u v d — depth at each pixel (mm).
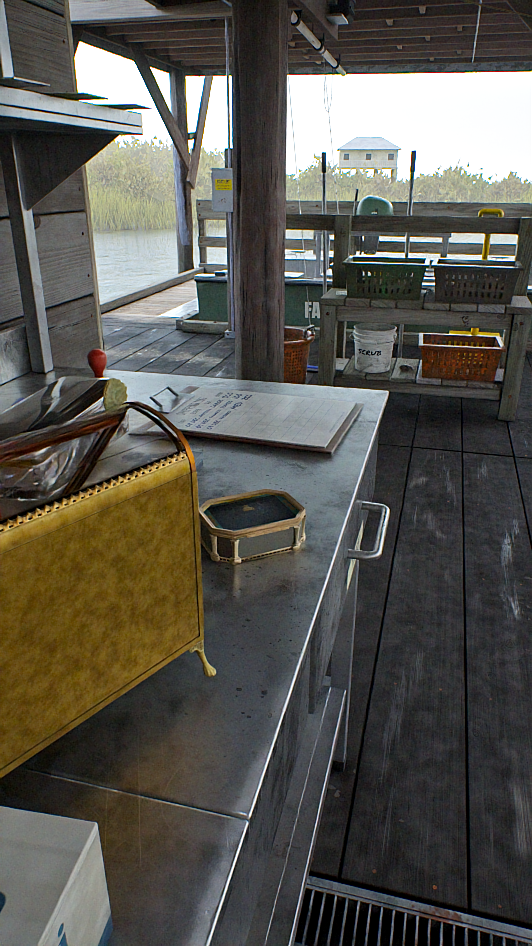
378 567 2298
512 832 1370
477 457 3202
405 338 5309
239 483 826
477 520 2615
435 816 1404
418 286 3563
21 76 1242
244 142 3070
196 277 5717
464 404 3948
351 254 8247
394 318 3636
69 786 415
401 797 1446
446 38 6506
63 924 277
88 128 945
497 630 1980
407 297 3603
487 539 2478
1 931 261
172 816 396
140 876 362
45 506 360
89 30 5931
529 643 1925
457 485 2911
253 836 472
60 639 389
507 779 1490
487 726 1634
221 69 8405
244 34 2897
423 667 1830
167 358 4926
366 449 930
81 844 295
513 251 8115
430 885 1267
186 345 5306
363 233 5387
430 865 1304
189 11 3979
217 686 497
